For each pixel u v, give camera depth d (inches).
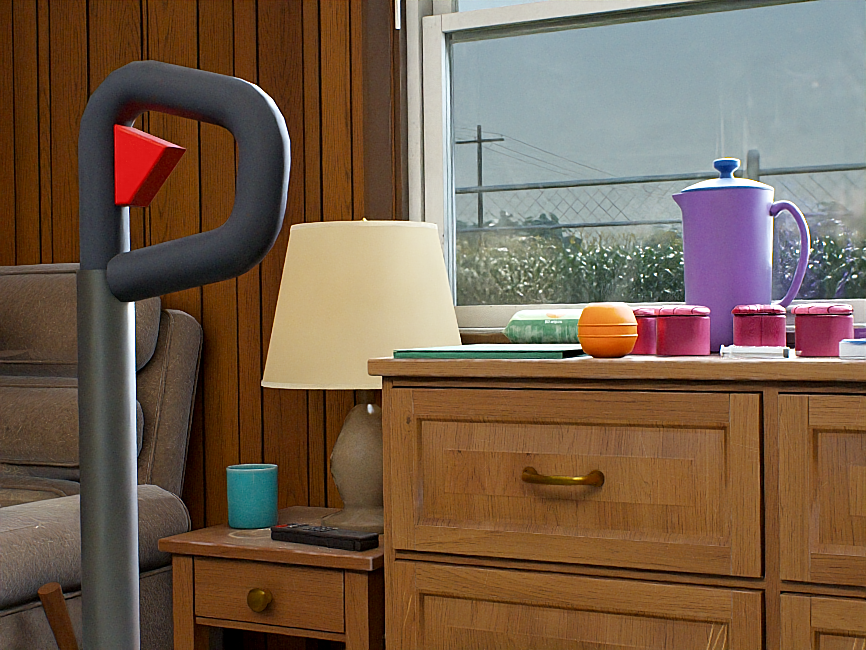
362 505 80.99
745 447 61.04
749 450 60.96
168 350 92.44
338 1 91.80
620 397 63.85
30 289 92.74
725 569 61.56
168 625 84.31
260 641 95.61
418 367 68.62
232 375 96.44
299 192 93.51
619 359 63.70
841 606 59.12
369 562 72.46
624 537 63.89
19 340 92.16
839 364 58.72
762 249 71.79
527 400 66.13
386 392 70.44
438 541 68.58
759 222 71.60
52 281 92.24
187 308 98.27
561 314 78.98
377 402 90.78
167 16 98.79
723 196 71.29
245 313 95.83
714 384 62.17
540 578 65.93
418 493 69.22
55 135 104.12
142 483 90.58
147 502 83.25
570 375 64.71
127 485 28.75
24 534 73.32
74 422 88.37
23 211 105.82
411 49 90.47
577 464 64.97
